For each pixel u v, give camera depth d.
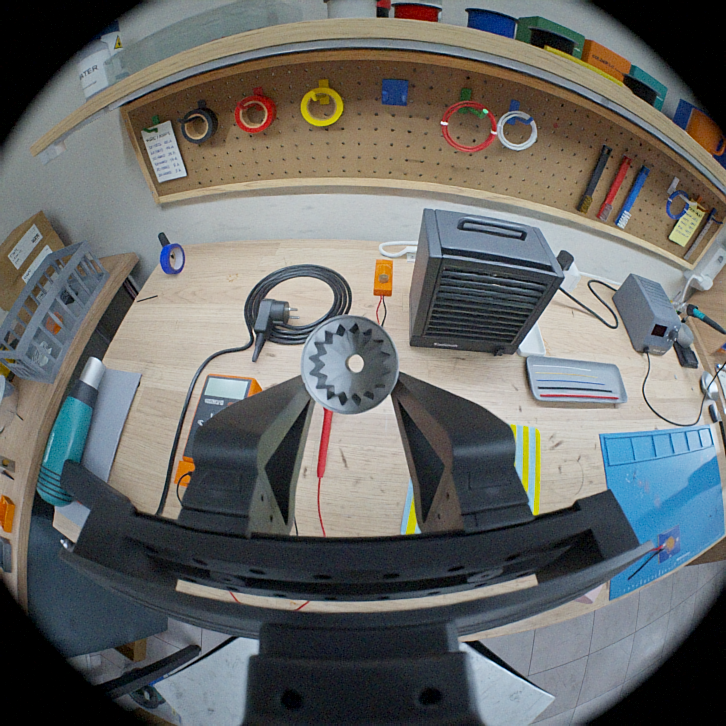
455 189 0.430
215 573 0.057
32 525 0.258
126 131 0.321
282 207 0.510
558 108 0.267
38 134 0.226
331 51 0.248
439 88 0.288
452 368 0.400
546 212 0.431
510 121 0.307
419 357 0.409
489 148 0.356
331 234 0.564
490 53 0.134
